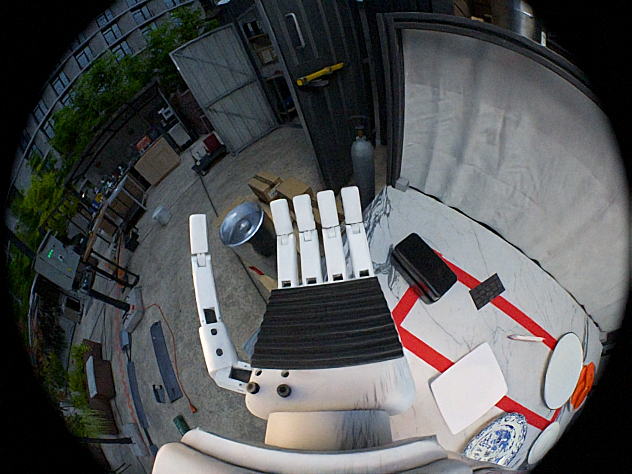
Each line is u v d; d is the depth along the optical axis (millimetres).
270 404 55
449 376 291
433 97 314
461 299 387
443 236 492
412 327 395
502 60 115
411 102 367
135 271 2017
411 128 435
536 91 99
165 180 3529
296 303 104
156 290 1658
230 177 2360
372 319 85
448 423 219
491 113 230
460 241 466
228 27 1206
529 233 319
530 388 158
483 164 341
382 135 1767
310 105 898
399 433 254
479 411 203
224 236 773
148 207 3073
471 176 399
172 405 899
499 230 425
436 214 535
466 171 397
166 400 927
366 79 1199
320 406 53
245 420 821
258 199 1724
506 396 192
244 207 823
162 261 1886
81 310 2397
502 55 105
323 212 143
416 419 264
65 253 661
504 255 393
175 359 1152
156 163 3260
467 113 279
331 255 139
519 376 203
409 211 568
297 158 2130
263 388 61
